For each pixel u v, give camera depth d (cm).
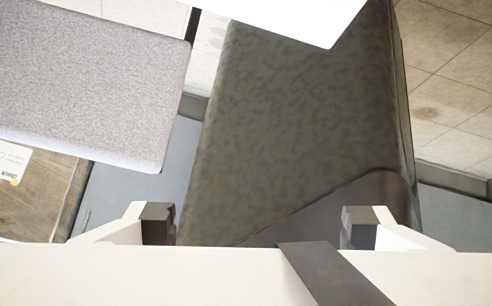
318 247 12.0
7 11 84.7
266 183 112.8
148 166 83.1
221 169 120.0
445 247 13.7
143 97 85.2
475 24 151.7
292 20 51.3
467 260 11.6
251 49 135.3
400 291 10.4
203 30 180.5
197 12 91.8
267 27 53.1
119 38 86.7
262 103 124.5
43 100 82.4
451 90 186.4
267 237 104.7
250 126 122.6
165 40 88.0
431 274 11.0
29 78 82.8
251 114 124.3
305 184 108.4
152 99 85.3
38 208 184.6
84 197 194.0
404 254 11.9
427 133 220.4
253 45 135.7
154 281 10.7
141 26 185.4
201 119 224.6
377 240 15.4
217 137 125.4
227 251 12.0
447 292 10.4
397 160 107.1
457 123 207.7
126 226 15.0
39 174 188.7
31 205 184.3
